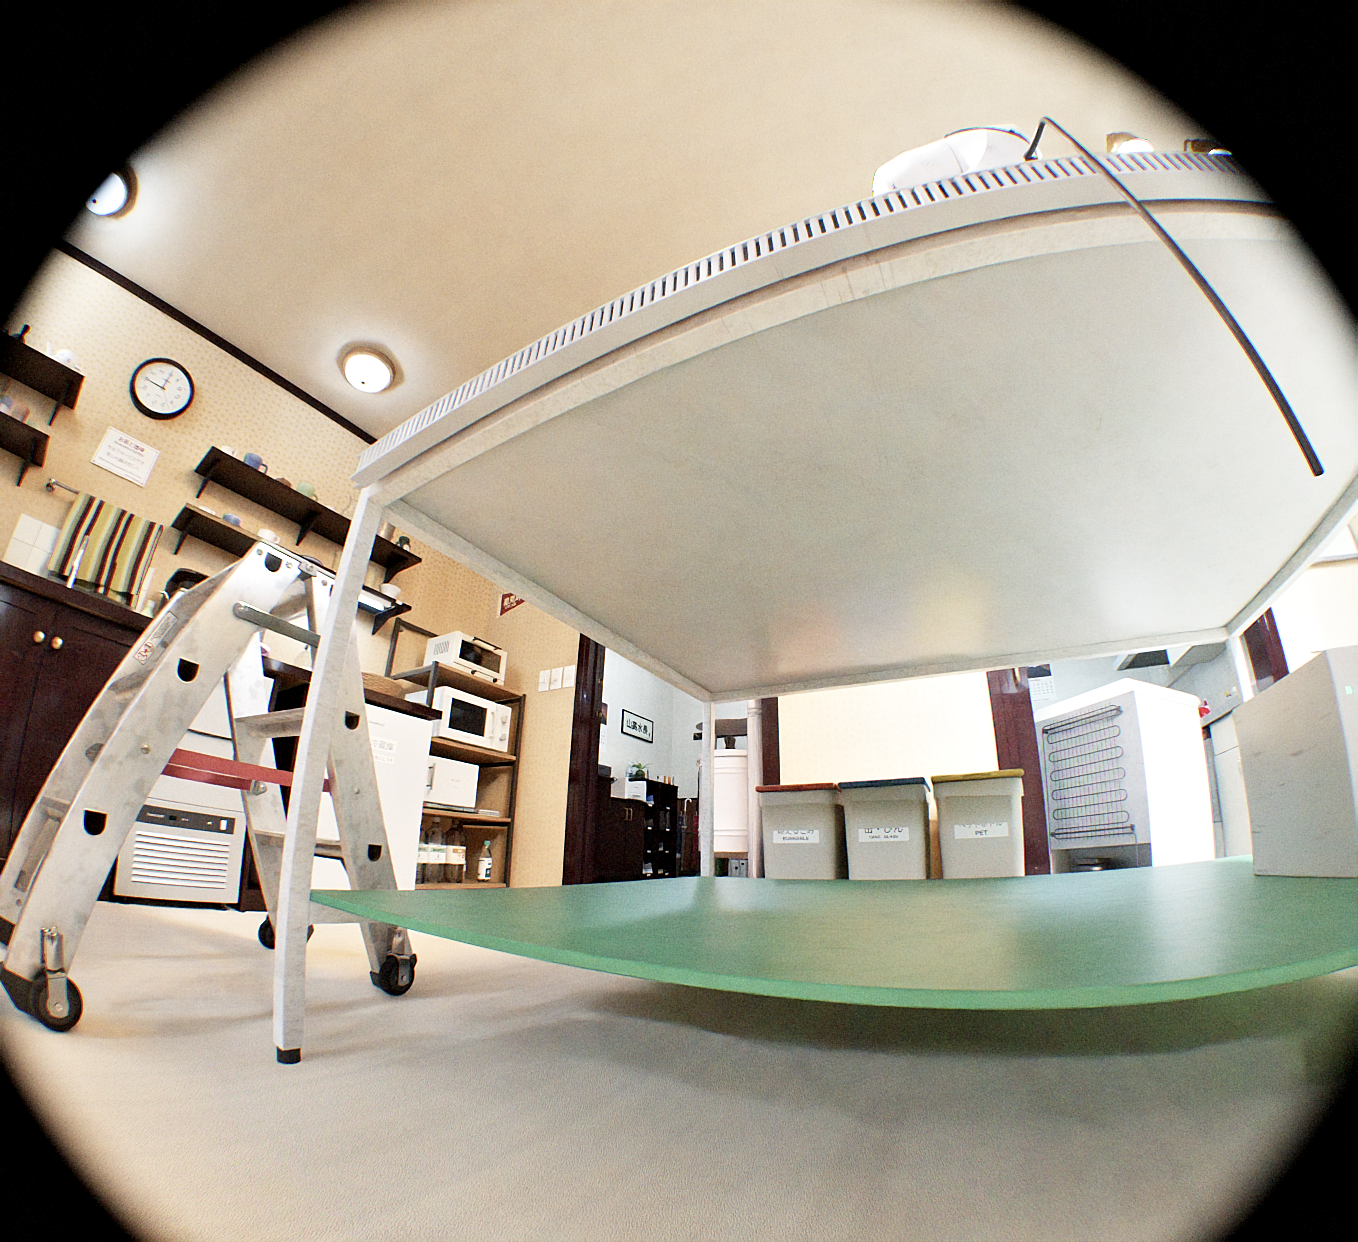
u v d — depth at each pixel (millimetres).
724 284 435
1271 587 849
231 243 1370
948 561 938
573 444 683
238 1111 374
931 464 691
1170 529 755
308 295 1704
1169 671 3590
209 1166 272
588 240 1639
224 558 1899
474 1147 420
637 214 1544
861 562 960
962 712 1851
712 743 1761
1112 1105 419
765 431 654
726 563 983
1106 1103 427
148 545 1543
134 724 559
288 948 554
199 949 906
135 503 1544
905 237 370
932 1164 389
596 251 1685
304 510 2114
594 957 386
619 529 881
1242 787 1731
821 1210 340
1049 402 552
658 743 6221
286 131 1017
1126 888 685
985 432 619
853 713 2050
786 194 1450
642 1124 501
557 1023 831
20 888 535
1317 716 414
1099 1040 608
